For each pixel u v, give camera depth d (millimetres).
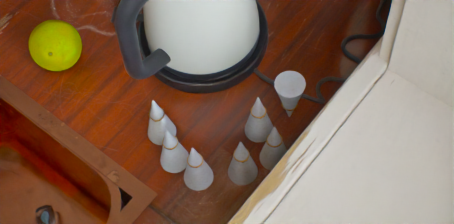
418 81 775
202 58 931
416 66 757
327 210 719
